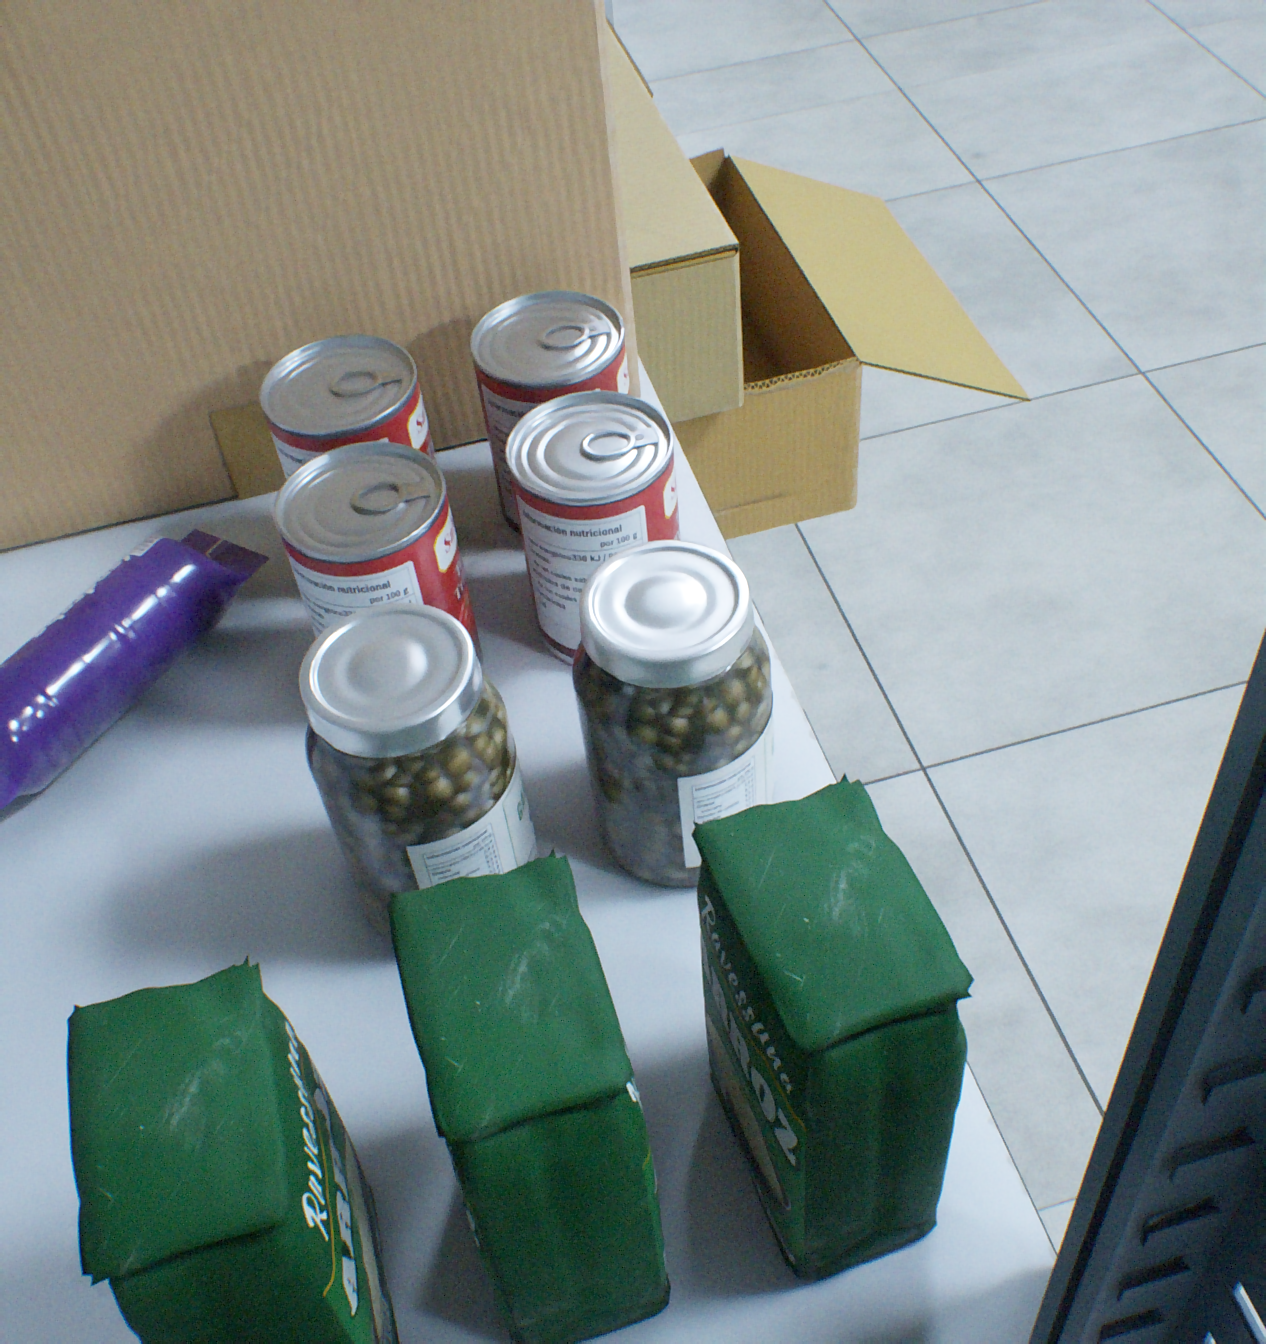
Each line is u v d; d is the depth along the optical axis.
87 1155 0.398
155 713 0.725
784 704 0.698
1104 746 1.796
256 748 0.705
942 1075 0.431
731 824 0.455
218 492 0.822
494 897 0.443
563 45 0.696
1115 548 2.020
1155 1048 0.309
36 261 0.702
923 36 3.057
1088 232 2.533
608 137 0.734
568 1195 0.425
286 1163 0.394
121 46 0.645
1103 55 2.944
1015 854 1.702
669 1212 0.540
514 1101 0.400
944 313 1.438
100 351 0.744
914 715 1.851
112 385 0.759
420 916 0.441
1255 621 1.912
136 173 0.686
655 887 0.635
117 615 0.699
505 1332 0.516
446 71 0.691
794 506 1.374
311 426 0.695
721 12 3.203
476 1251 0.536
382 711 0.531
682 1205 0.541
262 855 0.662
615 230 0.771
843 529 2.087
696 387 1.214
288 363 0.730
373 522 0.646
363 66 0.679
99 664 0.688
